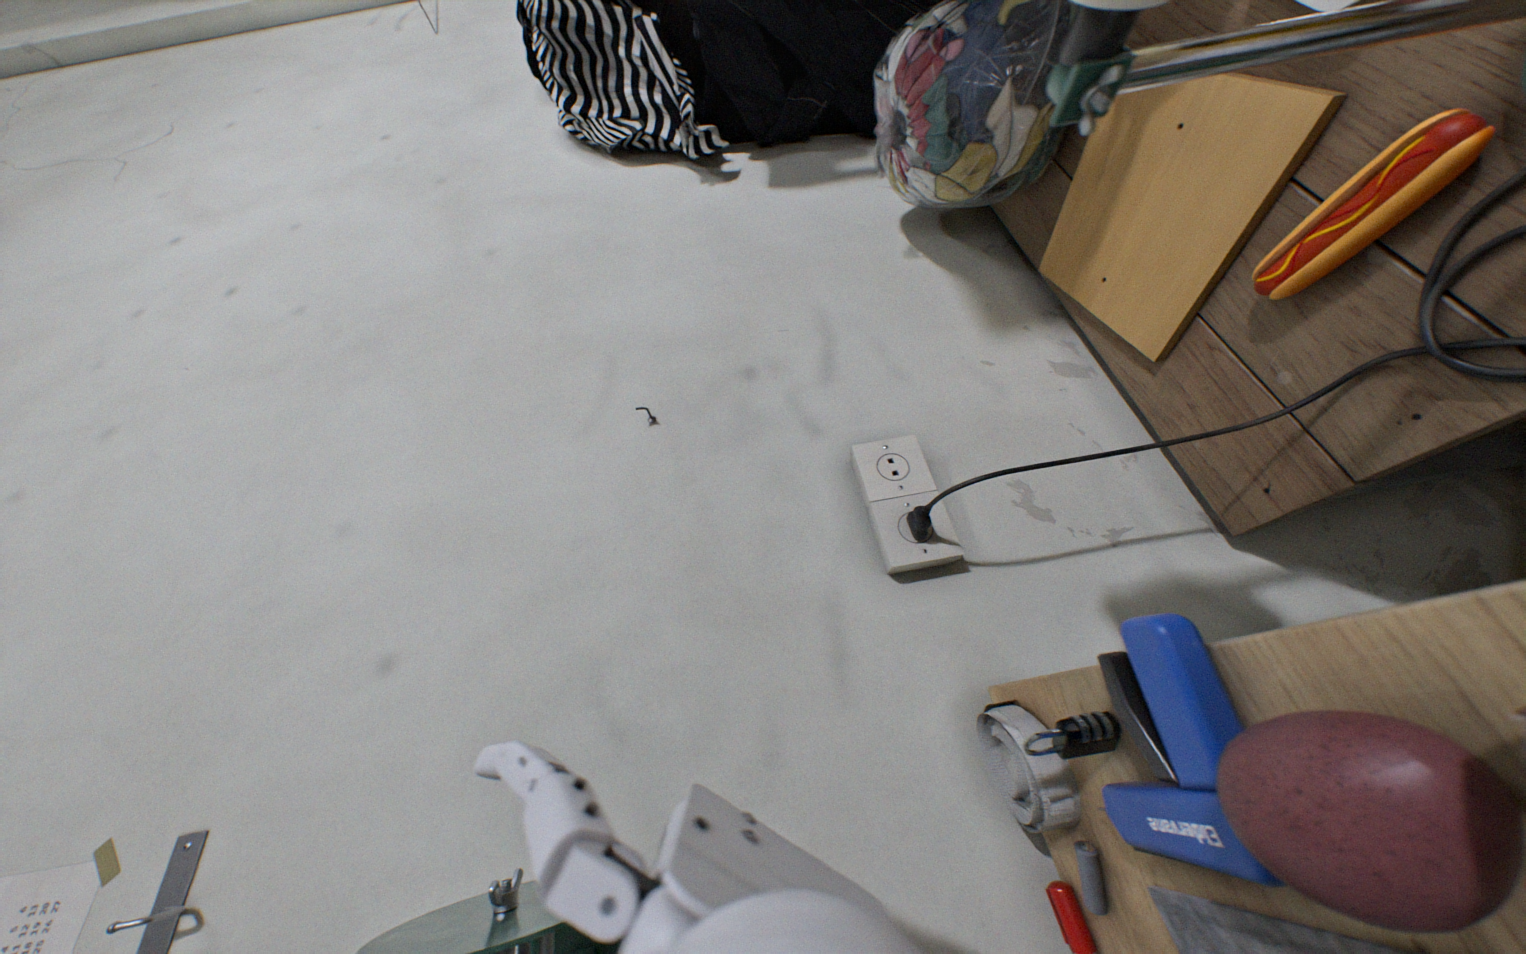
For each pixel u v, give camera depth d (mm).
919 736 481
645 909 105
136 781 531
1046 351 706
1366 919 144
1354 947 185
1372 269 378
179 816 509
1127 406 646
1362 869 138
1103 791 290
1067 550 558
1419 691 156
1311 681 187
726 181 1010
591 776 491
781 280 839
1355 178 357
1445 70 325
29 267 1112
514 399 760
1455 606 144
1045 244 731
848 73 931
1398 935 174
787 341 766
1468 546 519
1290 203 422
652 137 1049
